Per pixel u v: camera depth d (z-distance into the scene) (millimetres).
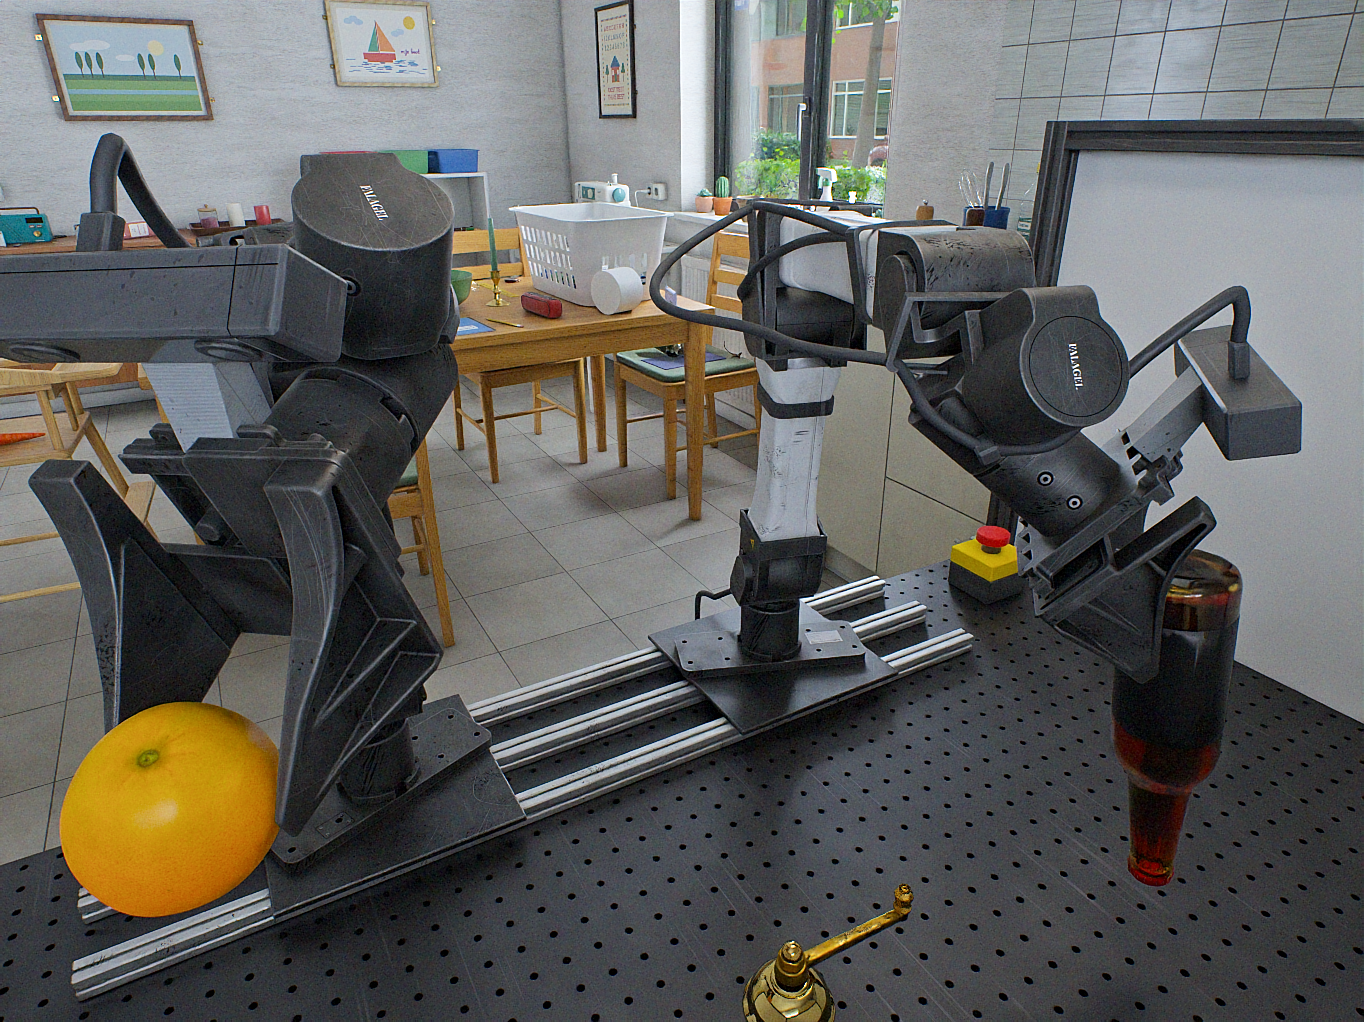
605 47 4391
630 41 4139
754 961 628
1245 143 823
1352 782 791
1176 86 2010
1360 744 839
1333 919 658
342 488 273
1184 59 1983
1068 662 967
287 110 4324
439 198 333
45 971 627
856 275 539
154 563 318
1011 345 410
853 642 942
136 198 297
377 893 686
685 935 648
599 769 786
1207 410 434
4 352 277
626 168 4485
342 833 696
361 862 681
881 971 620
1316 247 816
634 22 4111
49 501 295
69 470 290
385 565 298
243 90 4207
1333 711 885
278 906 644
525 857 718
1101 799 774
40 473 291
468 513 3135
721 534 2957
